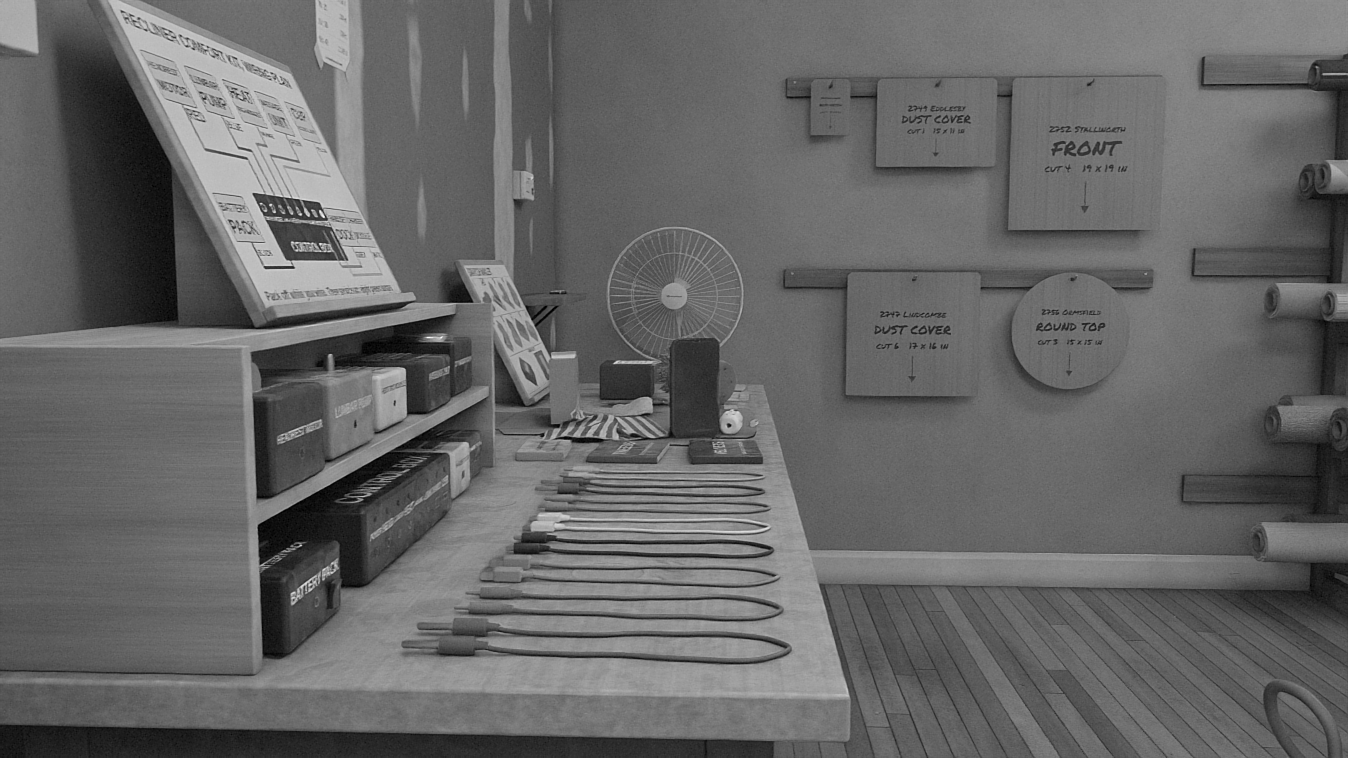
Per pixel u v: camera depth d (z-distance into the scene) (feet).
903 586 12.772
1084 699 9.475
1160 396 12.501
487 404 5.374
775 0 12.263
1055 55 12.179
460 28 8.180
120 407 2.631
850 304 12.396
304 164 4.244
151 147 3.819
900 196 12.414
